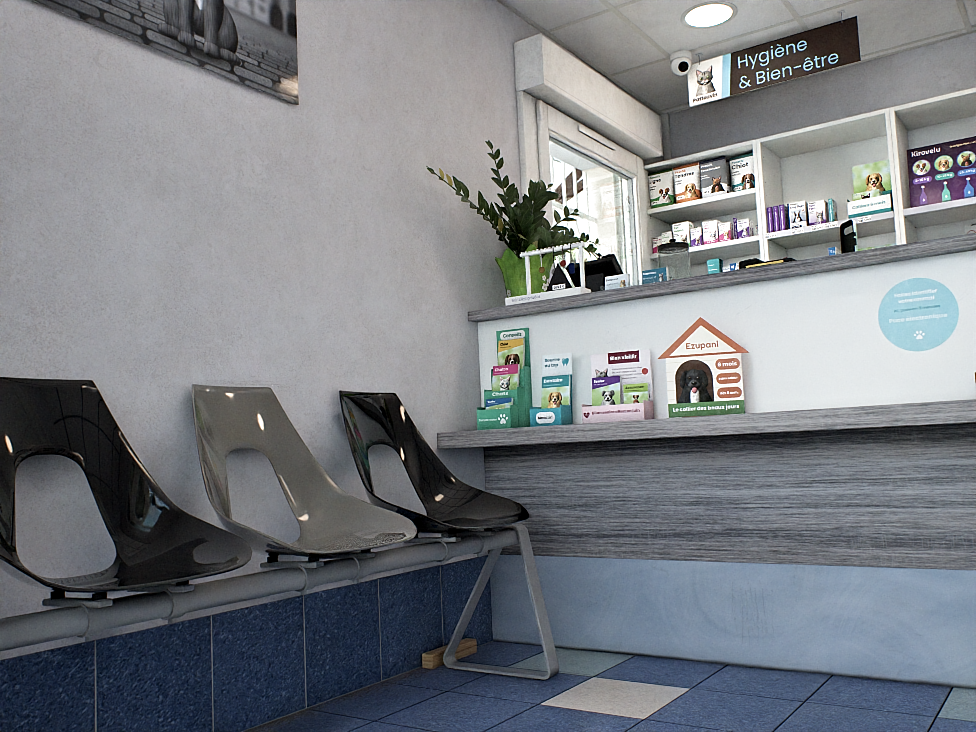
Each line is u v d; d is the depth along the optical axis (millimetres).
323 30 2736
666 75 4417
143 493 1919
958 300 2385
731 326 2735
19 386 1845
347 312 2713
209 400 2223
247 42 2454
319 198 2656
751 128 4663
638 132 4331
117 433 1951
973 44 4089
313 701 2450
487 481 3222
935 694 2291
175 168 2240
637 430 2601
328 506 2319
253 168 2453
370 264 2820
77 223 2007
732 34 4002
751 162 4384
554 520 3056
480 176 3387
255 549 1998
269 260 2471
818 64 3869
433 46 3209
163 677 2075
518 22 3731
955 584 2355
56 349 1940
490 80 3508
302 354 2543
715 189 4417
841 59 3815
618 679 2582
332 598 2544
